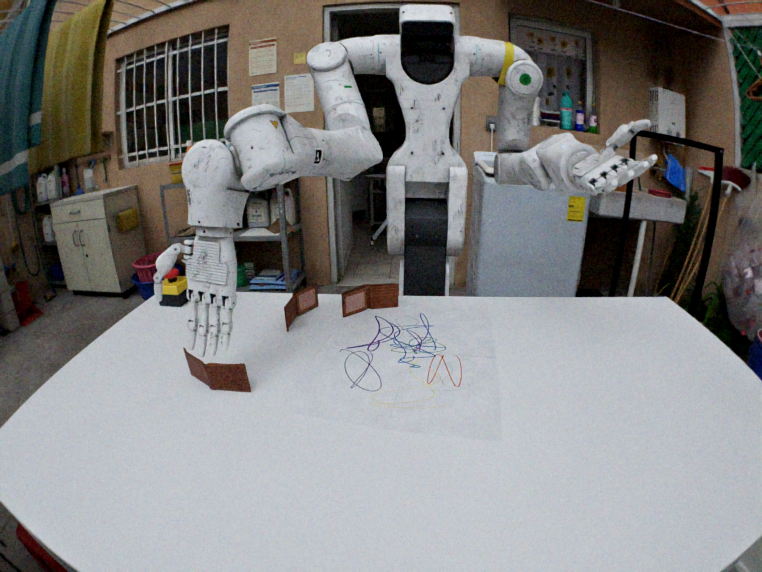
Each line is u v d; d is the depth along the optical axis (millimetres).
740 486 234
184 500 320
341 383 543
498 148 920
